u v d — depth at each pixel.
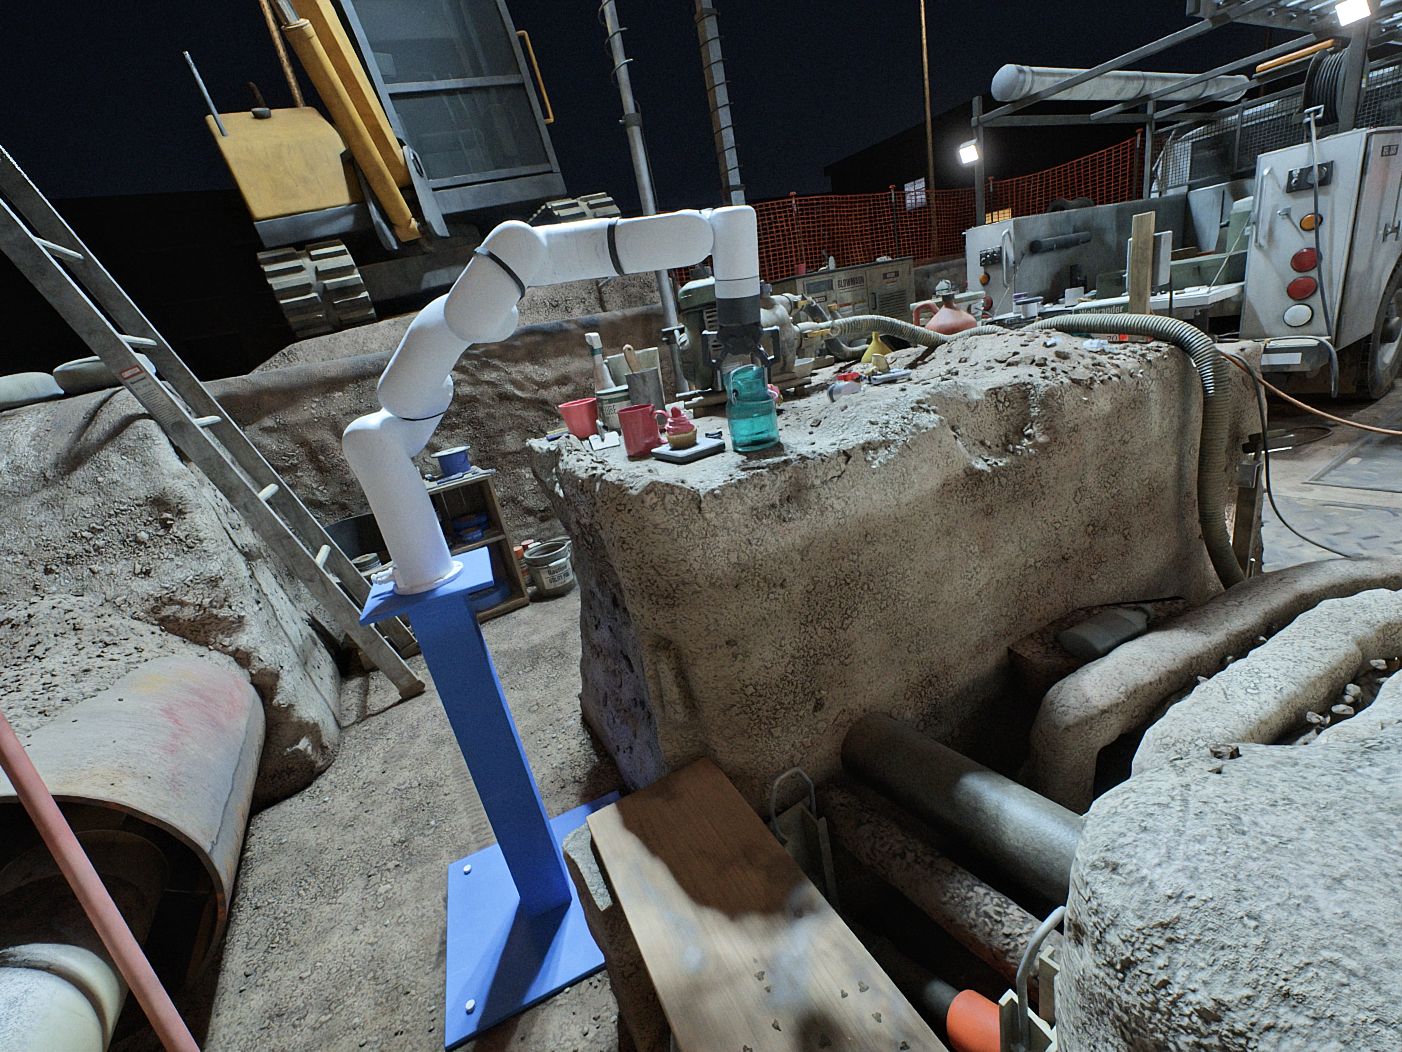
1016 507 1.205
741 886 0.814
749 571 0.949
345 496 2.978
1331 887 0.278
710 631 0.951
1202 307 3.324
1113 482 1.318
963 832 0.883
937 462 1.070
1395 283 3.278
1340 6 2.512
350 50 2.977
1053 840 0.796
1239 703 0.915
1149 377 1.278
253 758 1.622
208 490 2.010
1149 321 1.376
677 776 1.035
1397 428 3.081
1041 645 1.232
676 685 1.006
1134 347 1.357
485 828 1.631
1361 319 2.994
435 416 1.095
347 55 2.899
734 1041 0.642
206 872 1.466
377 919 1.419
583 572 1.638
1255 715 0.892
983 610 1.191
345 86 2.944
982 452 1.175
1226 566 1.423
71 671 1.424
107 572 1.667
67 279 1.691
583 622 1.793
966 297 2.093
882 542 1.047
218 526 1.860
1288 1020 0.255
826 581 1.009
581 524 1.123
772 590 0.966
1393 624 1.041
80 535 1.687
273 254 2.942
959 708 1.200
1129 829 0.338
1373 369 3.376
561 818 1.596
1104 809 0.367
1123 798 0.365
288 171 3.388
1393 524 2.226
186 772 1.282
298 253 3.018
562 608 2.911
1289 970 0.263
